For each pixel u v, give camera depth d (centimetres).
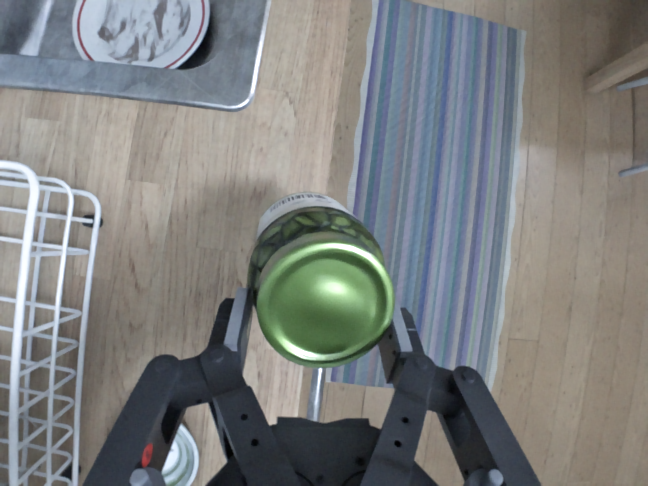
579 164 140.2
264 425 10.4
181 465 34.5
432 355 131.0
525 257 136.5
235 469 9.7
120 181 35.7
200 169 36.6
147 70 36.1
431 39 134.7
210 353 12.9
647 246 142.8
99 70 35.5
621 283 140.8
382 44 132.6
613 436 138.9
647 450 140.8
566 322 137.6
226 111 37.0
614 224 141.2
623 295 141.0
